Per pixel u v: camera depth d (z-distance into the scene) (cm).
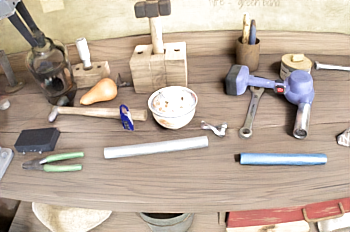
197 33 89.8
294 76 63.0
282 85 64.7
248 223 59.6
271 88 74.8
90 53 96.9
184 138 62.0
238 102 70.9
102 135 65.5
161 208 49.9
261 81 68.5
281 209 54.9
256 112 66.8
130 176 54.3
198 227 108.2
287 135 58.9
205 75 83.6
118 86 81.7
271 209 54.8
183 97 60.4
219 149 58.1
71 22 90.9
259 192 47.8
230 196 48.0
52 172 56.5
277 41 88.8
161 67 72.7
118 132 65.8
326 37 85.2
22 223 112.6
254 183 49.6
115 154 57.5
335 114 62.6
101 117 71.4
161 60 71.4
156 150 57.6
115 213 117.4
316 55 89.6
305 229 95.2
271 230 98.2
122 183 53.0
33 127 70.7
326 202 53.3
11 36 94.7
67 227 101.9
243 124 63.8
